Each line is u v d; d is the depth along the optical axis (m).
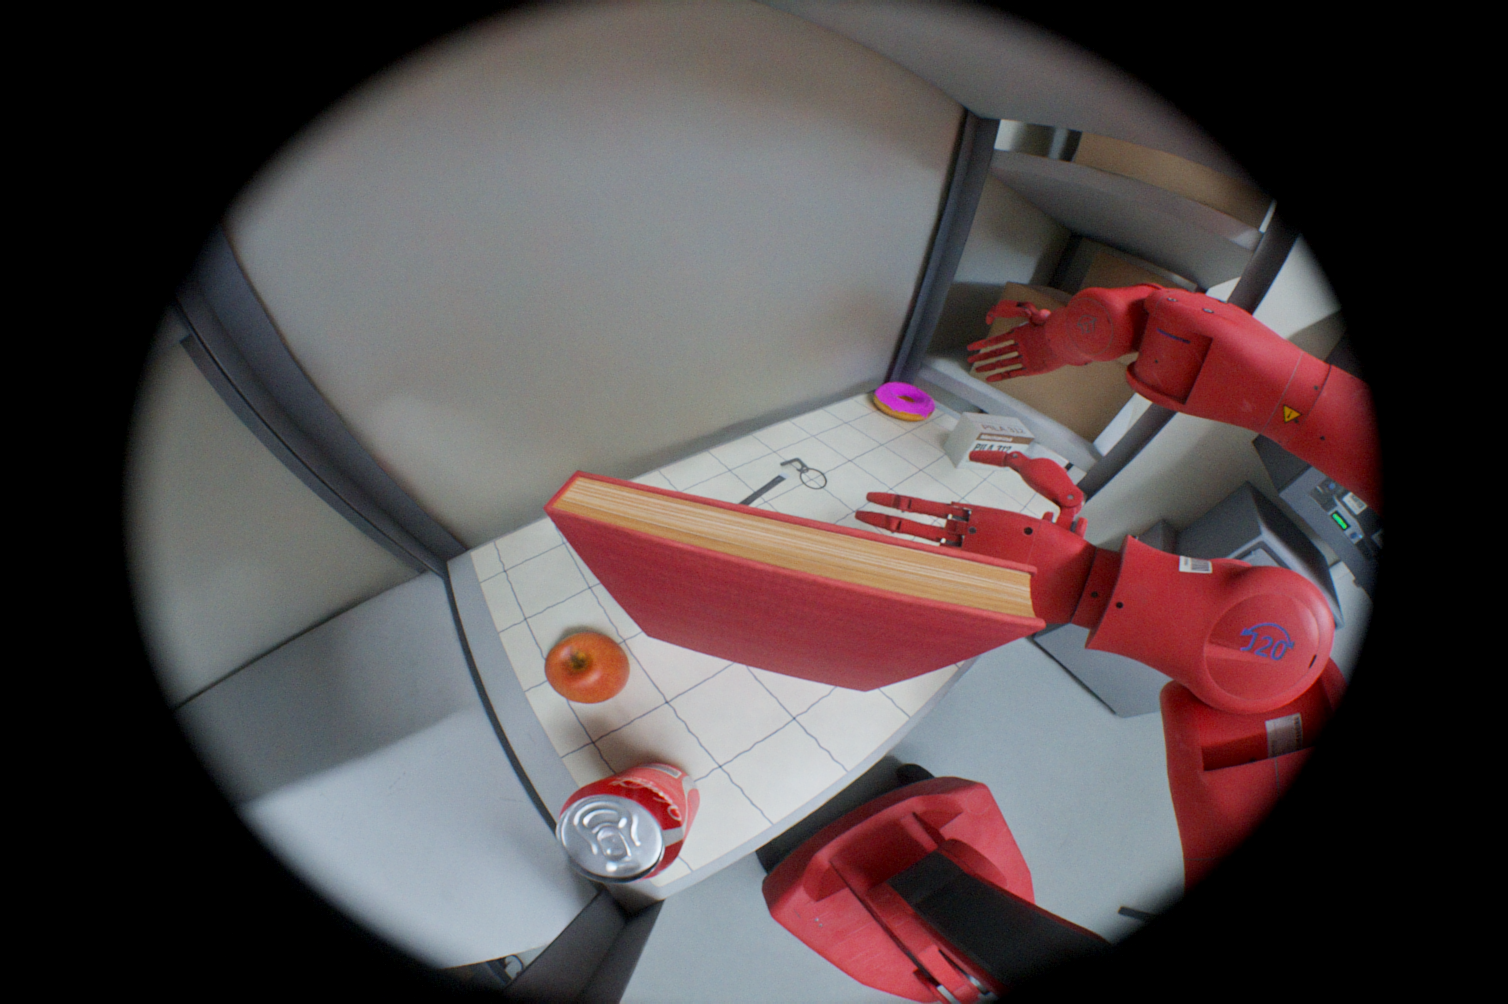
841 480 0.435
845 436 0.500
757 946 0.437
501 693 0.238
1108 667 0.835
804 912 0.358
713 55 0.119
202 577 0.126
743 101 0.164
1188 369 0.154
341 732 0.175
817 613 0.134
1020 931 0.145
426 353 0.199
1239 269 0.182
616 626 0.292
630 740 0.225
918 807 0.545
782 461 0.454
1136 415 0.793
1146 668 0.712
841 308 0.432
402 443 0.231
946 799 0.523
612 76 0.111
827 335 0.459
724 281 0.311
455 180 0.124
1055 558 0.165
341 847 0.098
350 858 0.094
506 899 0.116
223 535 0.137
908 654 0.151
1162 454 0.768
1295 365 0.078
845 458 0.465
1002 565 0.117
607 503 0.132
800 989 0.317
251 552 0.164
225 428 0.111
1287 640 0.052
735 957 0.407
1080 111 0.127
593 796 0.116
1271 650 0.057
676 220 0.236
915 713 0.247
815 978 0.346
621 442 0.393
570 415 0.327
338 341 0.147
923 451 0.488
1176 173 0.138
